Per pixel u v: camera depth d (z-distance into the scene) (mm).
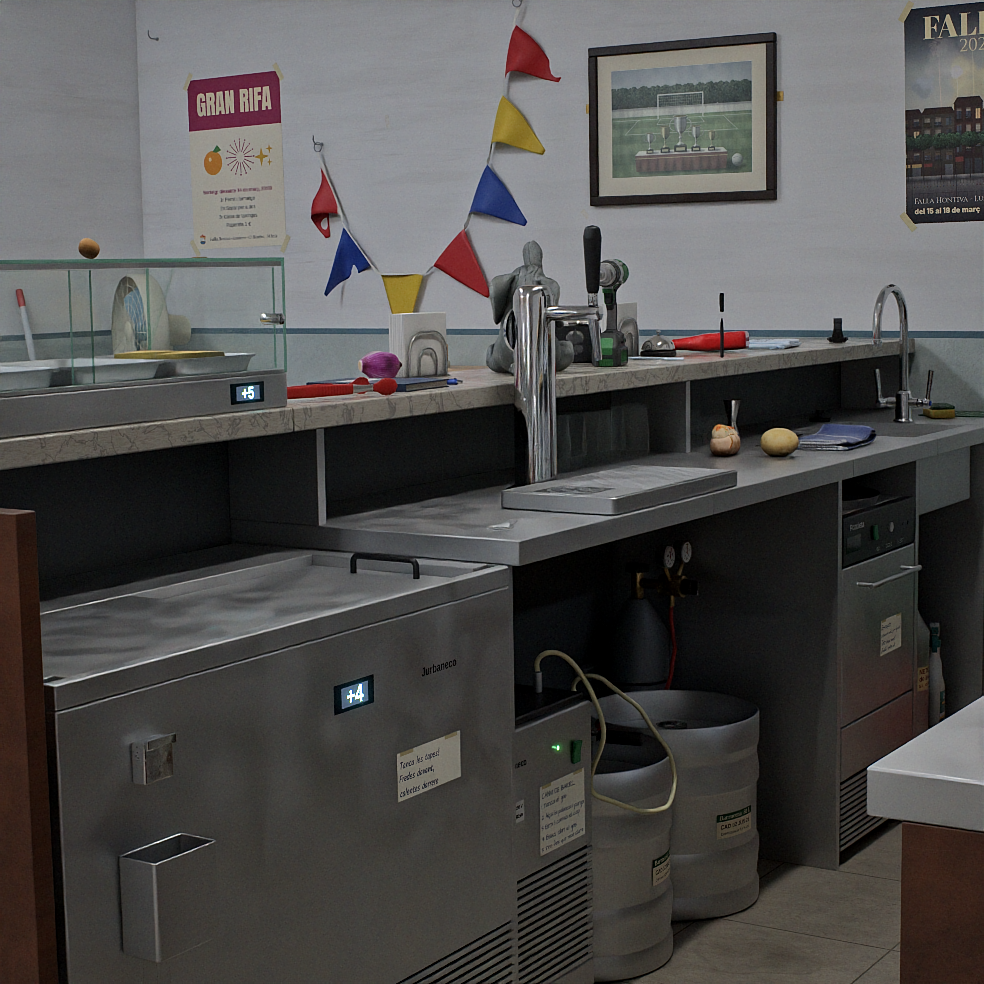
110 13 6660
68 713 2119
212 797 2334
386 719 2639
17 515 2026
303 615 2513
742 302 5603
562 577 4136
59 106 6479
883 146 5314
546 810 3199
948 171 5219
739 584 4154
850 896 3932
